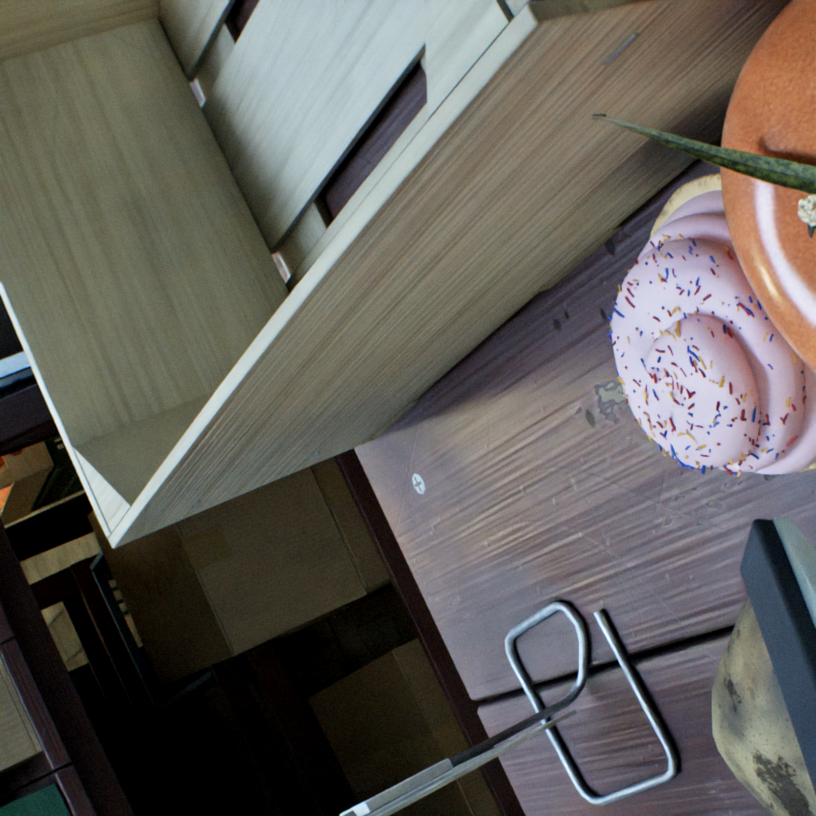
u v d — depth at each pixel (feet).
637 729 1.476
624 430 1.297
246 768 12.146
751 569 0.434
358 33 1.327
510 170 0.876
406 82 1.343
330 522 7.018
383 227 0.873
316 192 1.524
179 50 1.642
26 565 15.897
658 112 0.889
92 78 1.595
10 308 1.511
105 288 1.557
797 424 0.903
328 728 8.171
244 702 9.238
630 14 0.690
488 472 1.512
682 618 1.339
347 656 9.472
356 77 1.362
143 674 10.930
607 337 1.262
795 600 0.404
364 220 0.851
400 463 1.657
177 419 1.545
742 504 1.206
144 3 1.623
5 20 1.526
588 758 1.578
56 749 5.140
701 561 1.282
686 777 1.437
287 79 1.468
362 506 6.582
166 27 1.646
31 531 8.283
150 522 1.484
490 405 1.458
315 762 8.616
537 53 0.691
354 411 1.439
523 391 1.401
